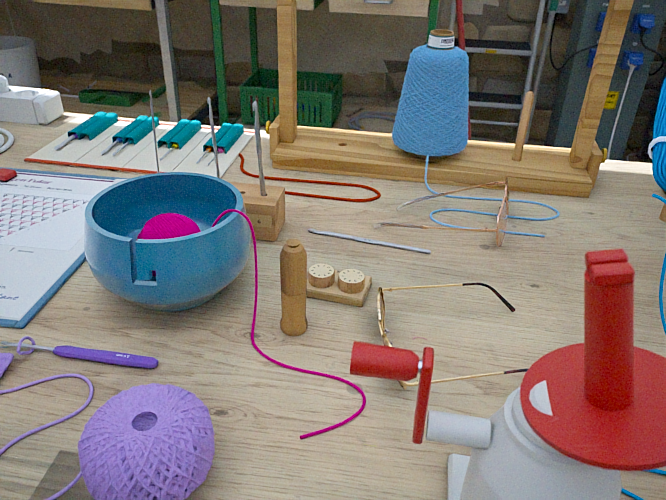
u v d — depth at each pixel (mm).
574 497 328
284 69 855
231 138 943
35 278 629
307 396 500
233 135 953
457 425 357
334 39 2950
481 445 356
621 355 304
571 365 357
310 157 869
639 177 889
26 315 575
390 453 453
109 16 3083
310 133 949
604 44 770
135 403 411
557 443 313
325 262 674
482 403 499
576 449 307
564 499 328
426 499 421
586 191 823
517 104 2787
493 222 763
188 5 2979
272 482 429
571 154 868
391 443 461
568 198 826
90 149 919
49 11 3128
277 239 714
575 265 682
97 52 3200
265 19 2957
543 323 591
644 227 761
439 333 574
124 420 400
